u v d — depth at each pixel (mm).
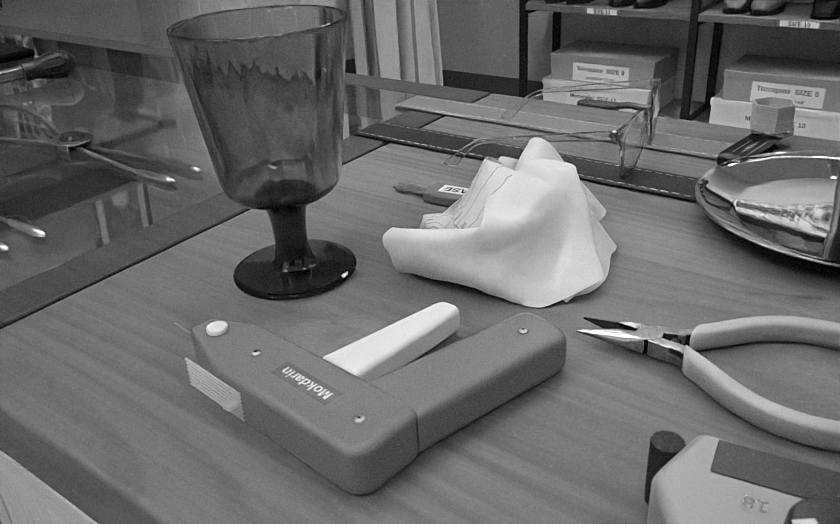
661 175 554
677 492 233
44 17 2998
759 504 227
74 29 3106
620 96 3221
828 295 402
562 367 352
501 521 278
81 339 404
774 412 305
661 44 3355
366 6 2739
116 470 313
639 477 294
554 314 400
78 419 344
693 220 491
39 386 368
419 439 304
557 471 299
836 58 2970
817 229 461
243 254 483
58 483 348
